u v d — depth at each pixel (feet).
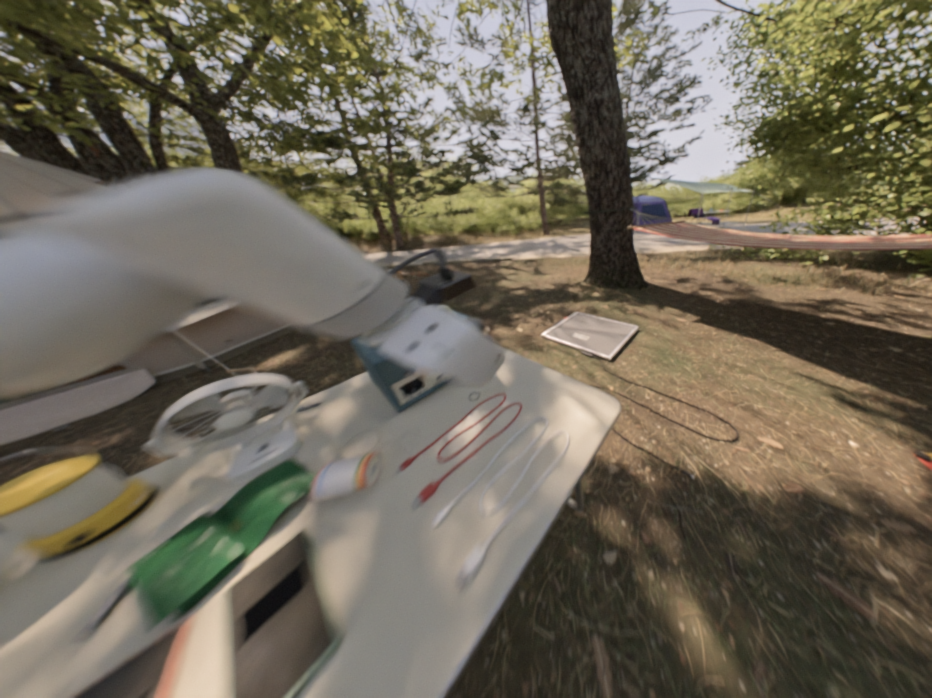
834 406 3.501
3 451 3.768
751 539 2.188
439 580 0.872
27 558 1.021
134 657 0.740
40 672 0.741
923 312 5.964
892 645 1.625
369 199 21.903
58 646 0.788
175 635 0.776
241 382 1.324
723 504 2.456
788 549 2.108
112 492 1.100
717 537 2.217
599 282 9.713
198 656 0.749
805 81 10.052
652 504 2.473
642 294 8.645
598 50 6.736
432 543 0.975
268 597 0.842
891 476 2.592
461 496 1.124
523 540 0.964
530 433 1.438
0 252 0.312
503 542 0.962
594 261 9.742
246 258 0.365
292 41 12.400
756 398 3.742
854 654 1.602
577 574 2.052
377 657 0.725
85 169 15.503
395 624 0.783
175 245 0.318
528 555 0.921
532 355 5.338
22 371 0.293
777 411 3.488
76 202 0.279
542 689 1.564
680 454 2.981
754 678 1.542
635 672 1.599
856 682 1.514
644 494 2.591
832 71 9.331
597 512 2.465
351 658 0.727
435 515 1.068
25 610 0.872
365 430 1.545
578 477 1.182
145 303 0.384
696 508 2.439
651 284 9.667
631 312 7.164
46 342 0.300
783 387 3.921
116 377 4.828
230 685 0.682
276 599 0.836
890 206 9.021
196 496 1.220
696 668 1.598
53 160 14.478
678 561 2.081
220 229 0.337
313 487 1.113
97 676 0.727
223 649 0.759
